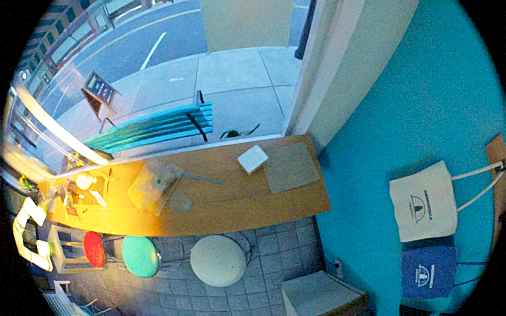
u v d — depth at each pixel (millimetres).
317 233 1402
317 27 423
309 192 705
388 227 536
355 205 820
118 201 638
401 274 373
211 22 380
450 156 228
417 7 136
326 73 546
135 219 611
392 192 478
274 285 1224
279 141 811
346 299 608
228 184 712
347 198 905
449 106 203
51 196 416
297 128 989
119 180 687
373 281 558
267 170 741
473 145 123
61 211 520
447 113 218
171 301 1054
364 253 697
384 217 572
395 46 338
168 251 1314
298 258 1346
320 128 863
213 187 704
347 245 892
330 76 526
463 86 119
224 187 706
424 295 160
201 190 696
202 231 620
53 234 427
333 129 898
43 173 683
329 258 1153
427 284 177
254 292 1188
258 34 456
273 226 1485
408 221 380
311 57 548
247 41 477
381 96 521
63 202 537
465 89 114
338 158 973
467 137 147
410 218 371
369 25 287
